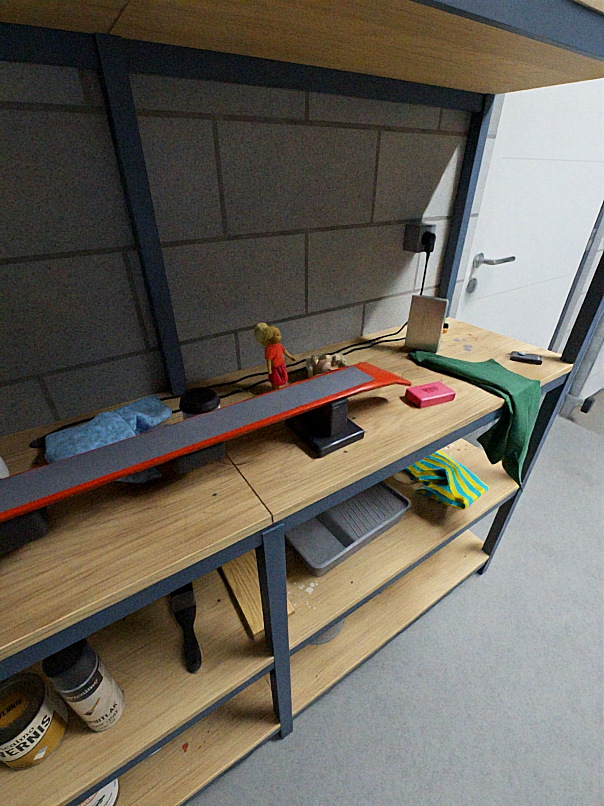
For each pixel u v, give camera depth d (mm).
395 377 689
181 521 517
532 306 1666
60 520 519
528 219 1351
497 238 1300
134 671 717
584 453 2012
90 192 599
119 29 486
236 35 515
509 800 895
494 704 1063
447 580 1267
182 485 576
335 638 1111
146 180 602
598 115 1302
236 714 954
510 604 1312
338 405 614
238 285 814
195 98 619
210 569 508
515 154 1157
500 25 376
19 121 518
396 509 996
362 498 1039
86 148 572
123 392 780
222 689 691
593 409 2383
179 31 497
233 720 943
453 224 1081
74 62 501
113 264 664
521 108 1082
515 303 1571
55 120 538
